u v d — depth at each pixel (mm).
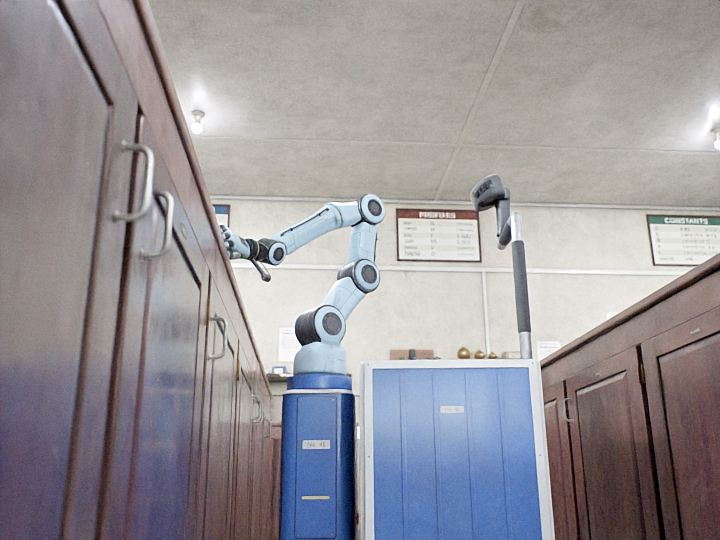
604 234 6637
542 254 6528
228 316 1743
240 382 2085
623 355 2206
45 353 531
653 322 2045
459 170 5985
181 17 4066
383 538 1757
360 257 2335
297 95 4859
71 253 586
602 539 2339
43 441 530
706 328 1748
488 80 4694
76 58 590
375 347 6148
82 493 628
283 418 2022
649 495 2025
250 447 2476
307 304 6216
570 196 6516
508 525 1759
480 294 6366
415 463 1809
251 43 4303
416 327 6229
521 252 1981
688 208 6753
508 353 6068
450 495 1785
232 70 4571
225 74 4613
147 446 876
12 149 467
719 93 4874
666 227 6700
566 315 6369
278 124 5232
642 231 6676
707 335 1746
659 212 6750
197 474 1313
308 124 5235
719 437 1684
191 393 1200
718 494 1685
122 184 744
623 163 5882
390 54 4420
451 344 6207
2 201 453
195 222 1238
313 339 2146
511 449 1816
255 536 2774
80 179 605
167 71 940
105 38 676
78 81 596
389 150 5634
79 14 600
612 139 5488
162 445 967
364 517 1781
